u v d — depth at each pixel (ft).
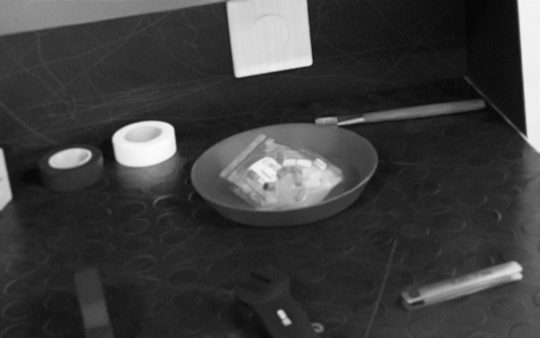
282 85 3.586
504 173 3.047
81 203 3.089
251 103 3.580
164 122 3.529
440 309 2.457
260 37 3.480
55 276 2.728
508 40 3.297
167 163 3.288
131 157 3.282
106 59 3.413
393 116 3.433
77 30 3.361
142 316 2.529
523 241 2.700
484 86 3.582
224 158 3.194
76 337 2.471
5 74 3.352
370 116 3.434
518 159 3.120
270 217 2.820
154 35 3.425
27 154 3.434
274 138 3.279
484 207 2.876
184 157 3.318
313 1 3.516
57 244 2.880
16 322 2.549
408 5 3.601
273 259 2.719
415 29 3.636
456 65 3.717
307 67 3.587
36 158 3.400
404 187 3.019
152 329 2.477
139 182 3.184
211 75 3.515
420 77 3.699
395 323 2.421
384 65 3.651
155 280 2.672
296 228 2.855
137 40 3.417
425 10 3.622
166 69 3.472
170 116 3.527
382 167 3.145
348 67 3.622
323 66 3.599
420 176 3.072
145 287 2.646
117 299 2.606
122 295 2.621
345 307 2.495
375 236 2.783
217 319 2.493
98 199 3.104
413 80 3.696
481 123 3.370
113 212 3.022
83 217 3.009
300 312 2.390
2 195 3.099
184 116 3.539
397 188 3.016
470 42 3.653
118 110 3.478
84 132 3.474
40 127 3.434
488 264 2.615
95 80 3.427
